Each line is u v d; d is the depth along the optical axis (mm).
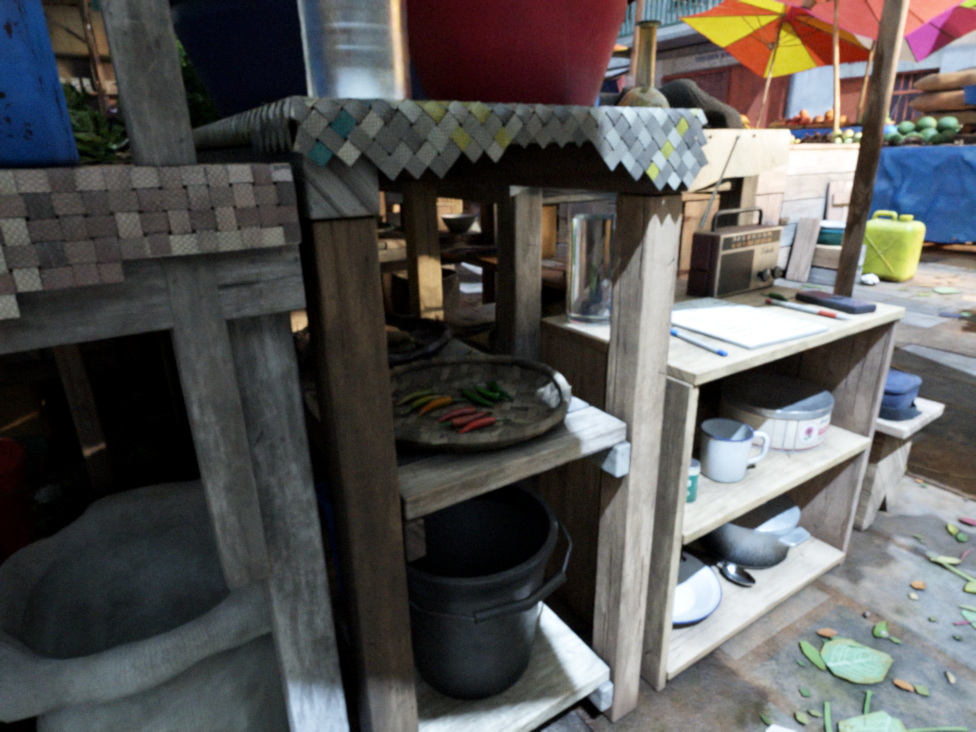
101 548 734
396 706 566
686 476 730
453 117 417
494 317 1873
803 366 1077
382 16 388
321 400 470
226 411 394
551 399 697
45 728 585
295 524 473
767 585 1006
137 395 1953
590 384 836
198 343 373
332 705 547
